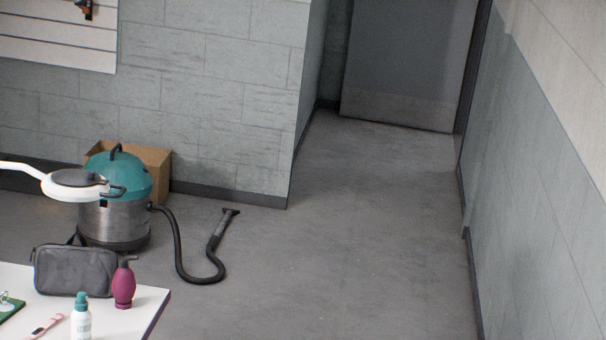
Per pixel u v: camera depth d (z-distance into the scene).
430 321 3.973
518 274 3.214
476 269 4.333
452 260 4.631
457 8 6.459
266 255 4.379
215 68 4.669
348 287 4.176
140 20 4.603
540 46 3.521
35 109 4.861
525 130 3.558
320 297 4.043
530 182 3.267
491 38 5.273
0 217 4.369
